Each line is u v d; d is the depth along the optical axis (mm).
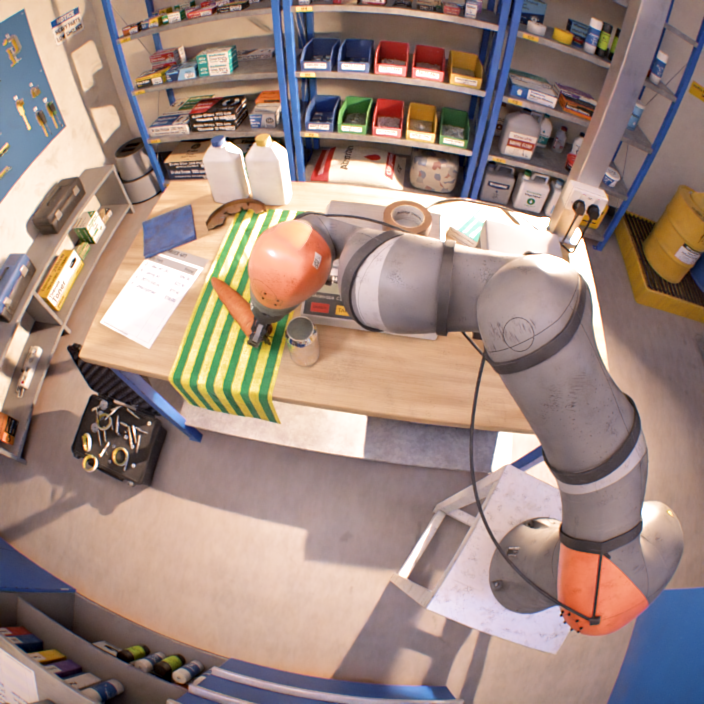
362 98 1970
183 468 1662
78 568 1369
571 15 1266
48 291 1831
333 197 1169
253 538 1530
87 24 1405
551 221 1111
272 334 947
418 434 1533
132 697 725
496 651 1260
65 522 1475
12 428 1547
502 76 1457
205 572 1442
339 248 669
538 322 349
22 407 1649
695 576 1269
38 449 1643
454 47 1702
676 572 1311
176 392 1833
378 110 2030
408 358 922
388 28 1663
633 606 336
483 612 699
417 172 2161
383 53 1677
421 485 1648
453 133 1966
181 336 945
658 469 1613
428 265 479
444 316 490
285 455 1707
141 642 1154
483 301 402
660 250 1952
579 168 884
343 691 1016
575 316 346
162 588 1384
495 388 887
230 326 957
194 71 1645
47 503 1508
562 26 1356
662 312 2090
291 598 1409
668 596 1078
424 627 1343
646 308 2099
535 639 651
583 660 1167
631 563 349
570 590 395
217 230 1110
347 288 516
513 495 827
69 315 1952
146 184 2389
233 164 1021
